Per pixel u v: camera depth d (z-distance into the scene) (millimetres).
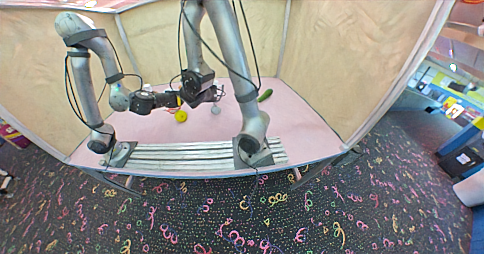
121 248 356
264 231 610
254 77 1069
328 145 407
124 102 228
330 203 714
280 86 901
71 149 270
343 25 308
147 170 296
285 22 712
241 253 494
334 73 436
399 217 420
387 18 145
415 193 502
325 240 498
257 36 814
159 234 519
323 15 388
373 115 256
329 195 771
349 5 244
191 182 897
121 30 521
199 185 883
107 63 161
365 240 408
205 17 659
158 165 300
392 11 123
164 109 590
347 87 372
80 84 132
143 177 856
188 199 774
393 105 2023
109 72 174
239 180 944
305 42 589
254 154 316
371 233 429
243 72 187
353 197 707
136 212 596
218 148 375
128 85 735
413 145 1061
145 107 283
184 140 423
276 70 1056
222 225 642
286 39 813
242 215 707
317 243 495
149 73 871
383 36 179
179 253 450
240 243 547
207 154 350
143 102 270
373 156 1031
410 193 529
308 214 676
